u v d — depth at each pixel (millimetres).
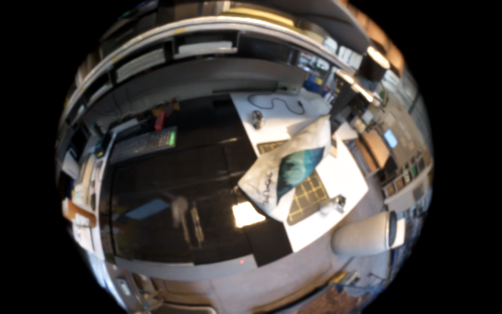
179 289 626
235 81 718
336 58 256
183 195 369
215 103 654
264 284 815
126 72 147
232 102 675
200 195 379
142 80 407
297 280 824
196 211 348
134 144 409
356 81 129
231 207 372
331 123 478
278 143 527
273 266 950
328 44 2253
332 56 260
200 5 196
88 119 265
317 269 889
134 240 234
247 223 339
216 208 364
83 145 462
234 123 568
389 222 359
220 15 130
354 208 1392
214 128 536
